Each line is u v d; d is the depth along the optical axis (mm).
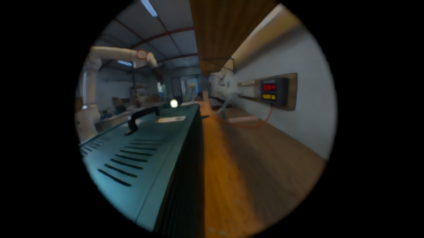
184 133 98
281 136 196
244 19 171
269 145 176
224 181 113
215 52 468
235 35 279
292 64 146
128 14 550
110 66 1929
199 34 270
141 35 1333
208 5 123
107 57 226
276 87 193
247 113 463
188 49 2857
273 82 202
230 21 191
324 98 73
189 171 82
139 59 382
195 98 2507
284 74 179
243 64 450
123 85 3102
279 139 186
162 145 81
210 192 97
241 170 129
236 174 123
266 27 177
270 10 99
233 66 608
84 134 150
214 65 756
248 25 199
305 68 108
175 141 82
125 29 867
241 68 488
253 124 312
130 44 1464
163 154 62
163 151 65
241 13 145
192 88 1033
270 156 141
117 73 2599
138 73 4086
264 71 284
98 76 1578
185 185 60
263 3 83
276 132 223
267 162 129
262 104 340
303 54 99
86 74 171
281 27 121
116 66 2201
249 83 408
